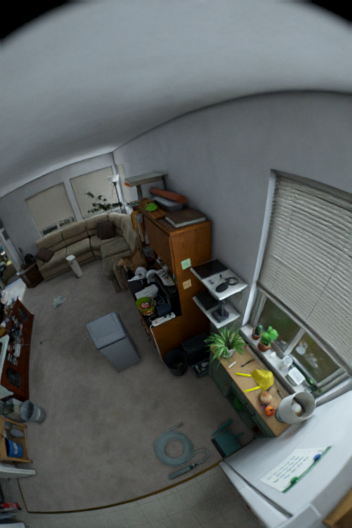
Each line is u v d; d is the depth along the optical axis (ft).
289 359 3.866
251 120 1.871
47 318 9.461
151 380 6.739
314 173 1.616
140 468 4.315
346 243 1.889
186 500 3.482
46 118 1.120
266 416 3.503
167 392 6.363
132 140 6.489
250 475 1.899
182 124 3.218
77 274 12.305
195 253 4.552
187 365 7.130
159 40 0.372
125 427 5.389
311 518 0.444
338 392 2.404
